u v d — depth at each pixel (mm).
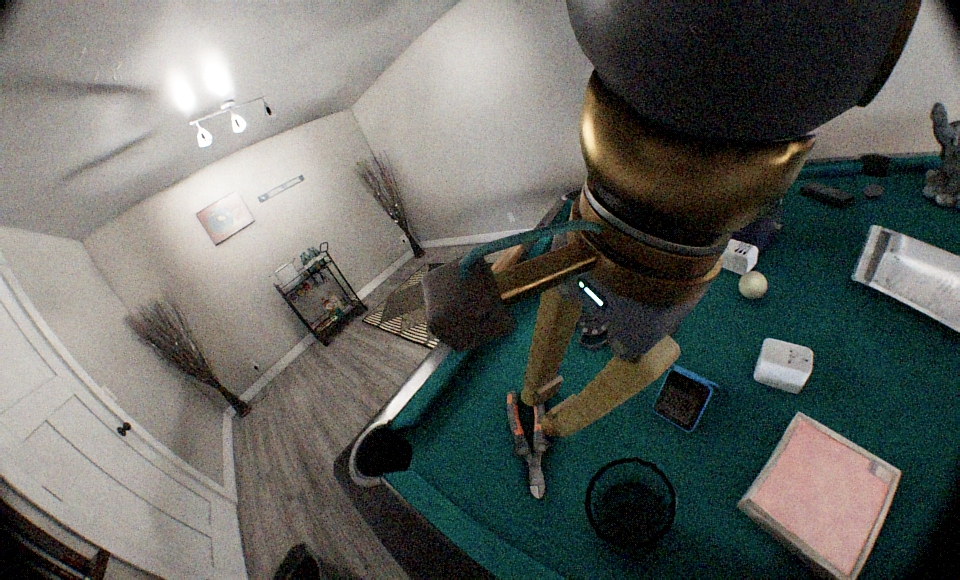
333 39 1506
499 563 231
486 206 2972
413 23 1825
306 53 1487
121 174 1103
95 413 630
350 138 3288
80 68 386
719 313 420
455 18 1851
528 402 270
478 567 233
